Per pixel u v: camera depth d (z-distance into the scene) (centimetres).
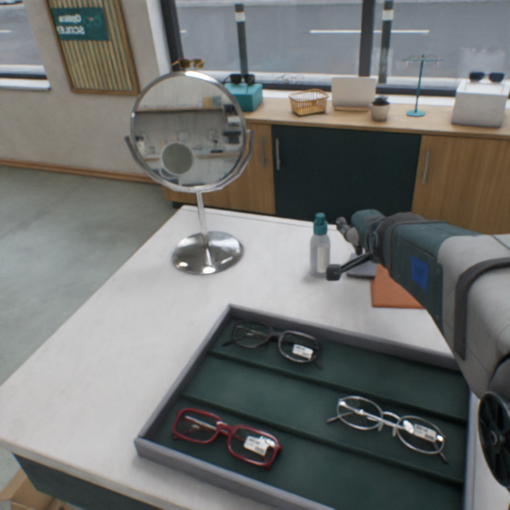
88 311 75.8
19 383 64.0
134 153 76.3
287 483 49.5
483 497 47.7
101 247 251.1
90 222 274.5
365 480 49.3
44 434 57.0
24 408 60.4
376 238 53.8
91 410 59.6
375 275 77.7
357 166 218.9
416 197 217.4
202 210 82.0
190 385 61.2
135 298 77.9
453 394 57.6
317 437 52.9
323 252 76.6
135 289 79.9
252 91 229.4
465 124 199.3
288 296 76.0
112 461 53.5
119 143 304.9
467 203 210.5
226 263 83.2
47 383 63.7
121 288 80.3
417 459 50.9
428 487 48.3
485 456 22.2
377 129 205.2
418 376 60.2
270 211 251.1
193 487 50.4
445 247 31.3
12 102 317.0
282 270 81.9
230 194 253.9
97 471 52.6
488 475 49.6
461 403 56.5
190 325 71.6
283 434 54.4
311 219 252.6
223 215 99.5
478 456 51.4
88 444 55.5
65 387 62.9
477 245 29.9
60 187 316.9
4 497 124.0
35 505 129.9
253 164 238.0
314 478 49.8
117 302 77.3
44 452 55.0
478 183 203.7
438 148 201.1
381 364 62.2
